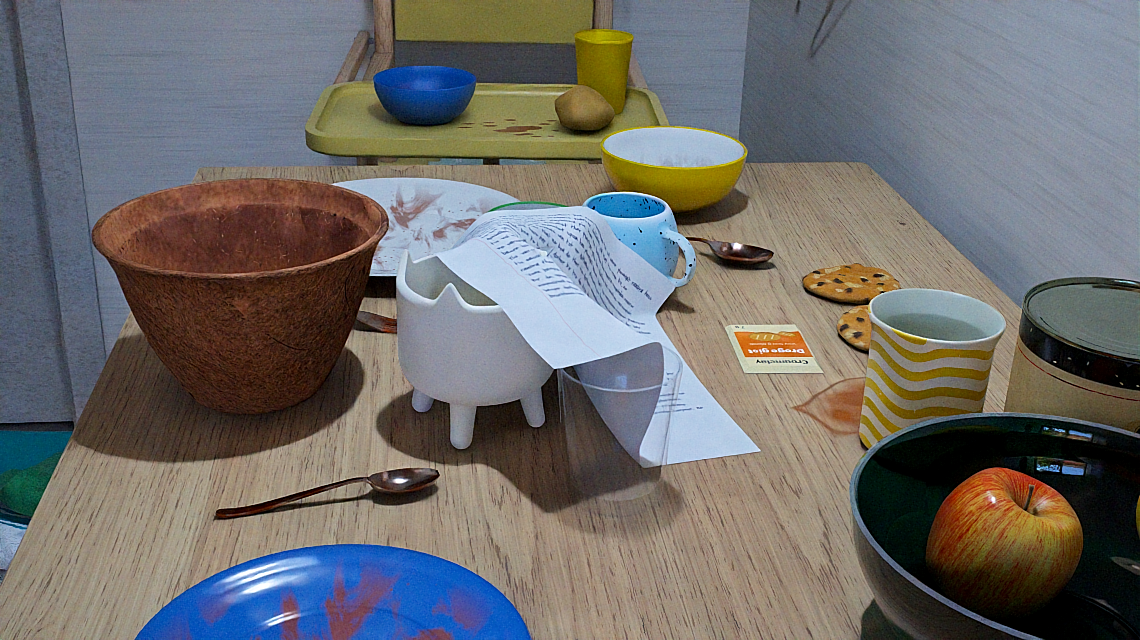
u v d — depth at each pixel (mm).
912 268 1210
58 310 2288
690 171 1260
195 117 2147
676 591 741
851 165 1501
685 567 762
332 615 703
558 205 1052
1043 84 1168
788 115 1965
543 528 796
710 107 2241
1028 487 708
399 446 882
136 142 2153
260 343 858
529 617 715
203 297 830
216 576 709
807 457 884
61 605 713
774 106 2041
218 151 2175
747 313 1104
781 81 1999
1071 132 1120
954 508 698
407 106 1536
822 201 1380
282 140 2180
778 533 798
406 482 834
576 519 806
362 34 1980
